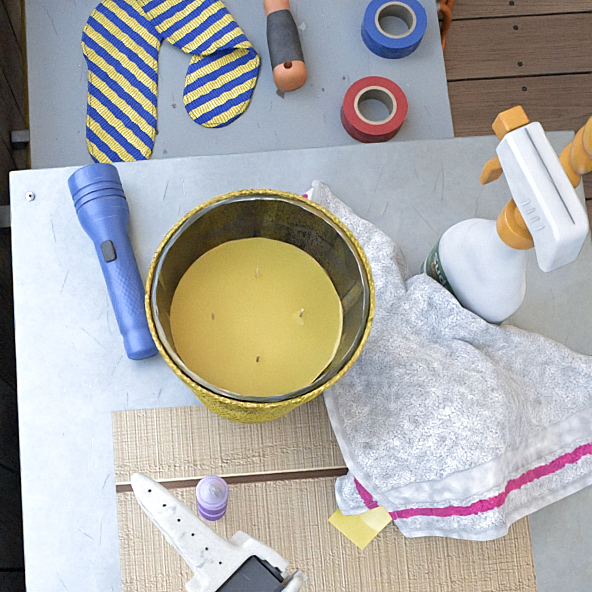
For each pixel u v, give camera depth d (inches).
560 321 28.73
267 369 23.73
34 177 29.98
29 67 33.98
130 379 28.84
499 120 20.70
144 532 28.04
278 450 28.31
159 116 33.52
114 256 27.96
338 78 33.56
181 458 28.36
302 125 33.31
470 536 25.51
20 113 43.59
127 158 33.15
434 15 33.85
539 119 70.63
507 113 20.60
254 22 34.00
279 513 28.01
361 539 27.80
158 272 22.22
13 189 29.94
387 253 28.04
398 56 33.45
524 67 71.33
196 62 33.67
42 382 28.91
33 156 33.42
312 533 27.89
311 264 24.19
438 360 25.73
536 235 21.07
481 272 24.39
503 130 20.73
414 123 33.20
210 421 28.51
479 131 70.61
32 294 29.36
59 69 33.93
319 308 23.97
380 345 26.05
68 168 30.00
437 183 29.55
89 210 28.07
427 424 24.76
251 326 23.94
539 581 27.52
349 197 29.56
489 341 26.41
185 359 23.84
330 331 23.85
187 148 33.29
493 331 25.82
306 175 29.72
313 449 28.28
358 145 29.84
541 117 70.66
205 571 16.52
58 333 29.14
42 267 29.49
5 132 39.20
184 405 28.66
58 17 34.27
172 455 28.38
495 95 71.04
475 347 26.09
